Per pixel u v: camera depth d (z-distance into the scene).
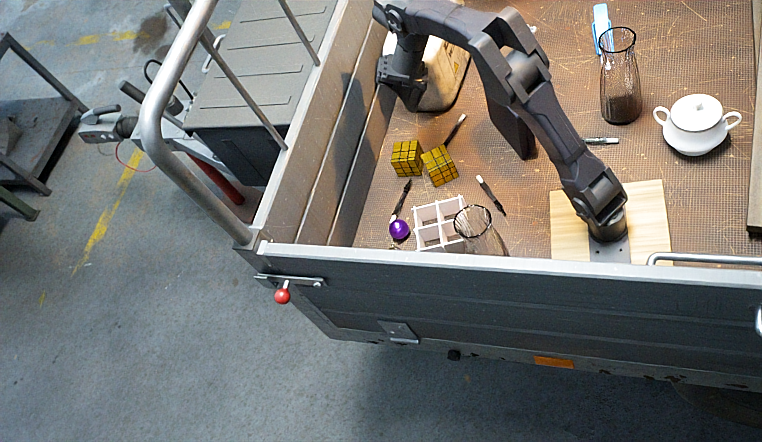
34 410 2.264
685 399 1.419
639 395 1.600
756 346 0.934
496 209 1.361
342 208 1.395
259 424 1.927
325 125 1.314
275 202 1.165
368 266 1.029
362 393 1.862
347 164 1.407
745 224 1.162
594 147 1.354
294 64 1.523
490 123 1.483
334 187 1.359
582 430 1.605
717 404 1.388
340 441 1.812
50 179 2.925
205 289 2.270
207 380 2.073
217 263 2.312
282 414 1.918
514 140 1.380
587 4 1.563
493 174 1.409
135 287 2.394
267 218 1.144
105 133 2.143
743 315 0.862
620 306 0.930
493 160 1.427
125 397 2.153
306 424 1.874
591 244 1.219
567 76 1.474
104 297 2.425
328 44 1.319
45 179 2.938
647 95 1.373
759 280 0.794
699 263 1.156
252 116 1.481
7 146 2.897
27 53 2.736
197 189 0.971
